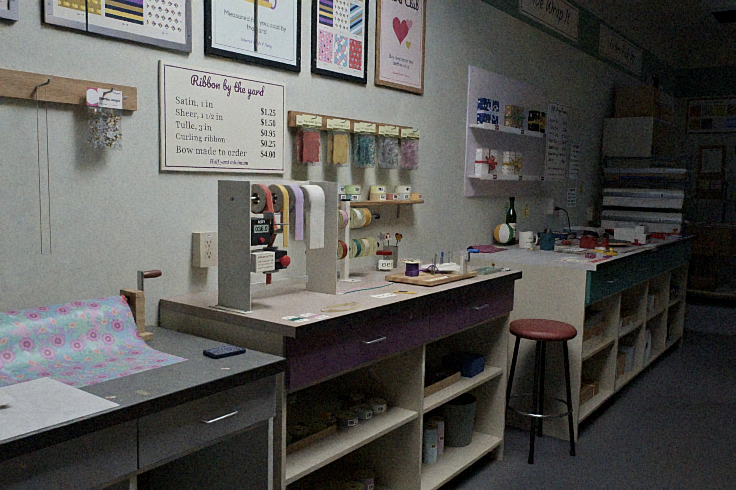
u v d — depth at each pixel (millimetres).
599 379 3846
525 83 4221
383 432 2265
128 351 1760
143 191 2038
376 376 2546
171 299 2106
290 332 1779
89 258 1911
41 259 1798
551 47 4547
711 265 7244
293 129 2552
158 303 2117
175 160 2109
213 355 1728
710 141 7415
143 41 1978
